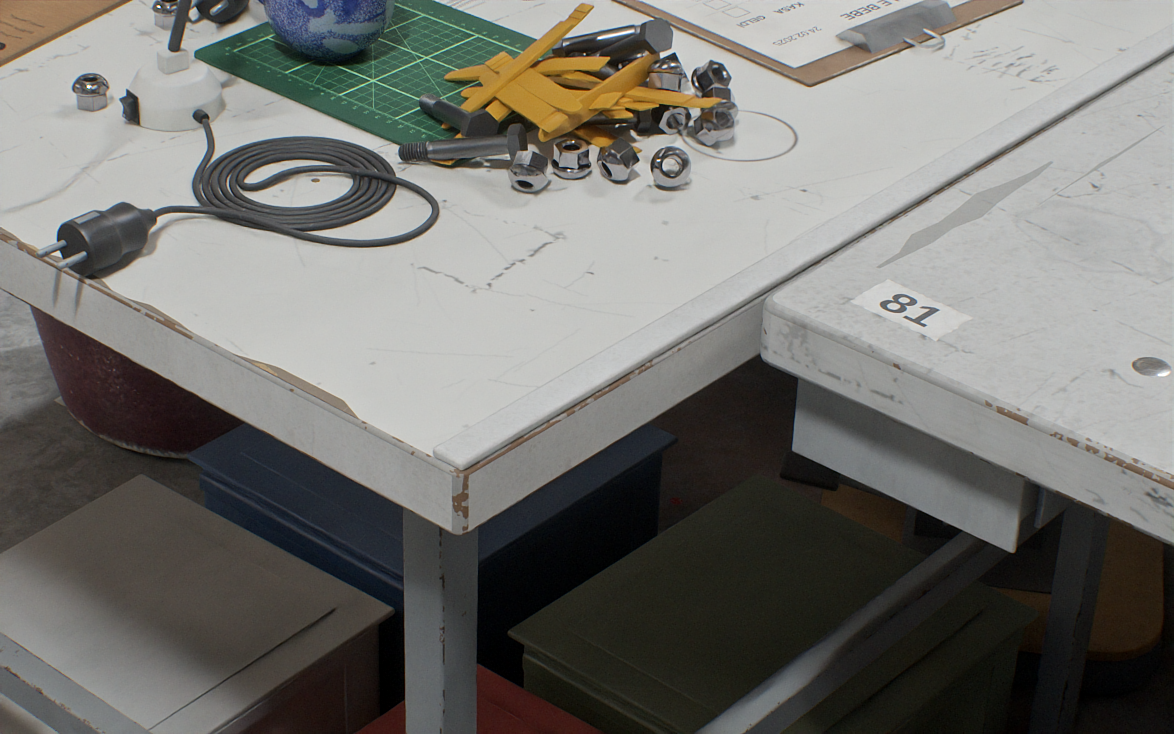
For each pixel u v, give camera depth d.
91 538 2.192
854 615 1.870
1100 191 1.540
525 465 1.320
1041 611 2.391
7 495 2.608
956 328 1.393
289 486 2.273
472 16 1.755
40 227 1.488
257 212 1.501
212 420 2.623
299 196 1.529
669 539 2.220
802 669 1.814
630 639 2.094
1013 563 2.452
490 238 1.490
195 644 2.071
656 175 1.538
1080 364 1.365
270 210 1.504
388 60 1.690
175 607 2.112
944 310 1.409
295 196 1.529
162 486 2.267
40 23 1.726
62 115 1.616
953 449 1.388
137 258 1.459
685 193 1.546
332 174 1.555
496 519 2.239
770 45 1.725
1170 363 1.369
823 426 1.446
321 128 1.608
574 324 1.409
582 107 1.546
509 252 1.477
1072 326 1.399
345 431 1.329
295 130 1.605
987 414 1.336
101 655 2.054
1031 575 2.436
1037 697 2.218
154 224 1.464
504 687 2.039
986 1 1.807
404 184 1.531
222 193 1.525
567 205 1.528
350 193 1.525
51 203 1.514
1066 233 1.492
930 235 1.484
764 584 2.164
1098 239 1.487
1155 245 1.483
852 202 1.542
